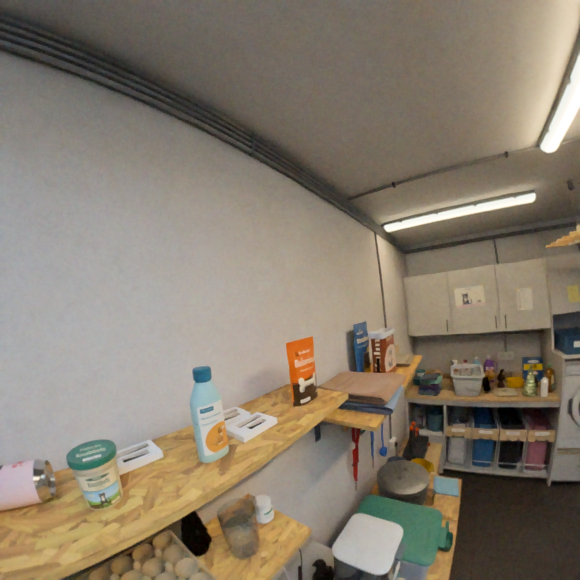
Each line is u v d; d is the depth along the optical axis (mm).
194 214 585
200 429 359
